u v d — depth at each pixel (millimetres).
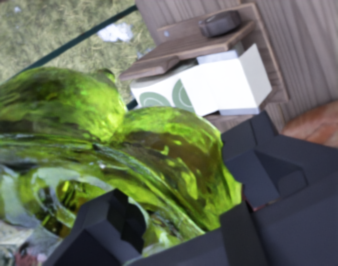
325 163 65
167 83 373
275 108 429
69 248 100
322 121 357
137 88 390
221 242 55
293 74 385
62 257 98
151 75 377
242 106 360
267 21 367
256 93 348
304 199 51
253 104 349
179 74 372
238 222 55
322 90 371
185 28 434
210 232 60
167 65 365
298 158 71
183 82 375
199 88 376
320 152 68
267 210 55
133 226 116
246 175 91
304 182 64
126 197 118
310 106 393
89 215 110
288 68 385
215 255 53
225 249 51
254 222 54
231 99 365
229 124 497
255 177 91
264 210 56
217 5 396
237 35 344
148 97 386
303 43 354
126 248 108
